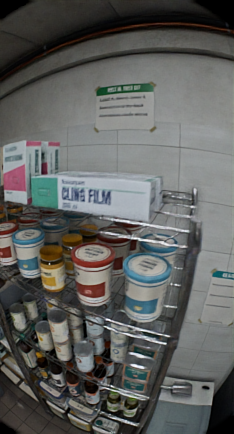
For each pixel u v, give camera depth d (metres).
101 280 0.514
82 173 0.549
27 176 0.516
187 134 0.752
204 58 0.610
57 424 1.084
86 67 0.853
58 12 0.589
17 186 0.535
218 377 0.926
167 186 0.845
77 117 0.945
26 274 0.634
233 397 0.626
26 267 0.626
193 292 0.897
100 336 0.706
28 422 1.012
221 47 0.517
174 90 0.721
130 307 0.479
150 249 0.582
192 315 0.924
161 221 0.893
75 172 0.585
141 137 0.841
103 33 0.731
